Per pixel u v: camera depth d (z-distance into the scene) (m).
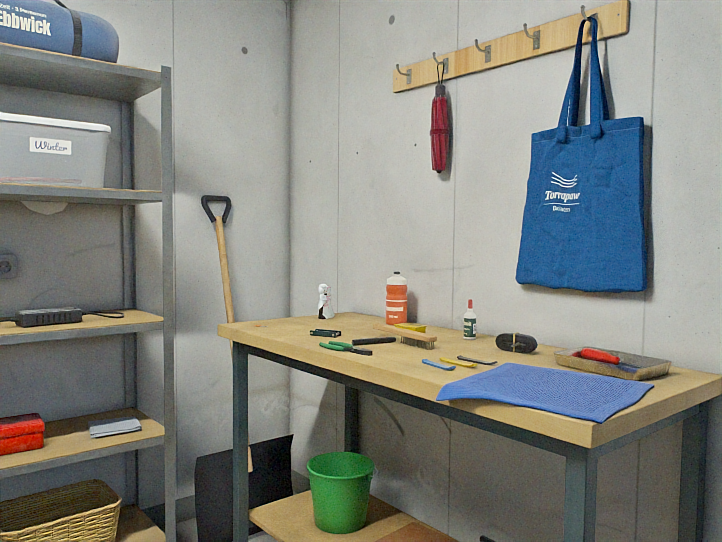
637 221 1.432
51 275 2.084
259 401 2.646
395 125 2.140
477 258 1.869
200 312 2.446
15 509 1.971
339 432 2.457
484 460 1.872
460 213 1.917
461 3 1.888
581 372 1.341
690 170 1.377
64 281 2.112
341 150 2.389
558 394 1.137
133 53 2.222
